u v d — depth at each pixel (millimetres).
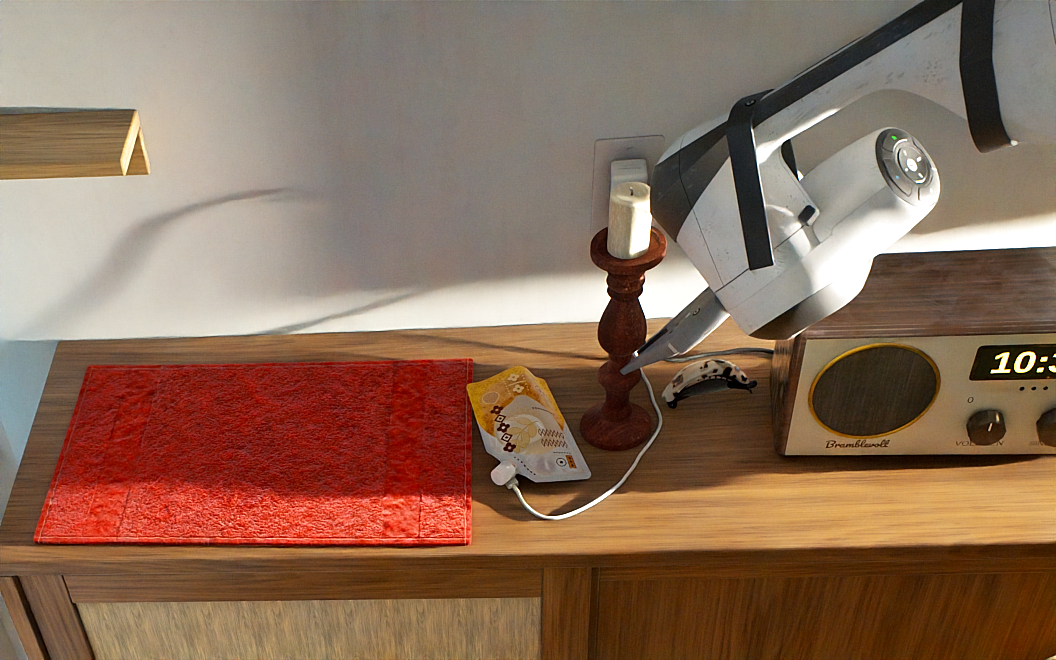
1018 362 1400
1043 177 1568
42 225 1693
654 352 1417
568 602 1544
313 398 1668
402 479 1565
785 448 1510
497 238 1659
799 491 1498
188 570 1537
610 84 1516
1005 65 1013
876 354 1409
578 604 1545
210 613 1610
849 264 1162
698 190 1147
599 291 1703
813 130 1541
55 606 1612
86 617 1631
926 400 1443
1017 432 1462
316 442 1618
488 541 1497
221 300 1751
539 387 1618
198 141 1597
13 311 1788
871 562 1500
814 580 1534
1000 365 1405
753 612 1577
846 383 1438
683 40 1478
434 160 1592
